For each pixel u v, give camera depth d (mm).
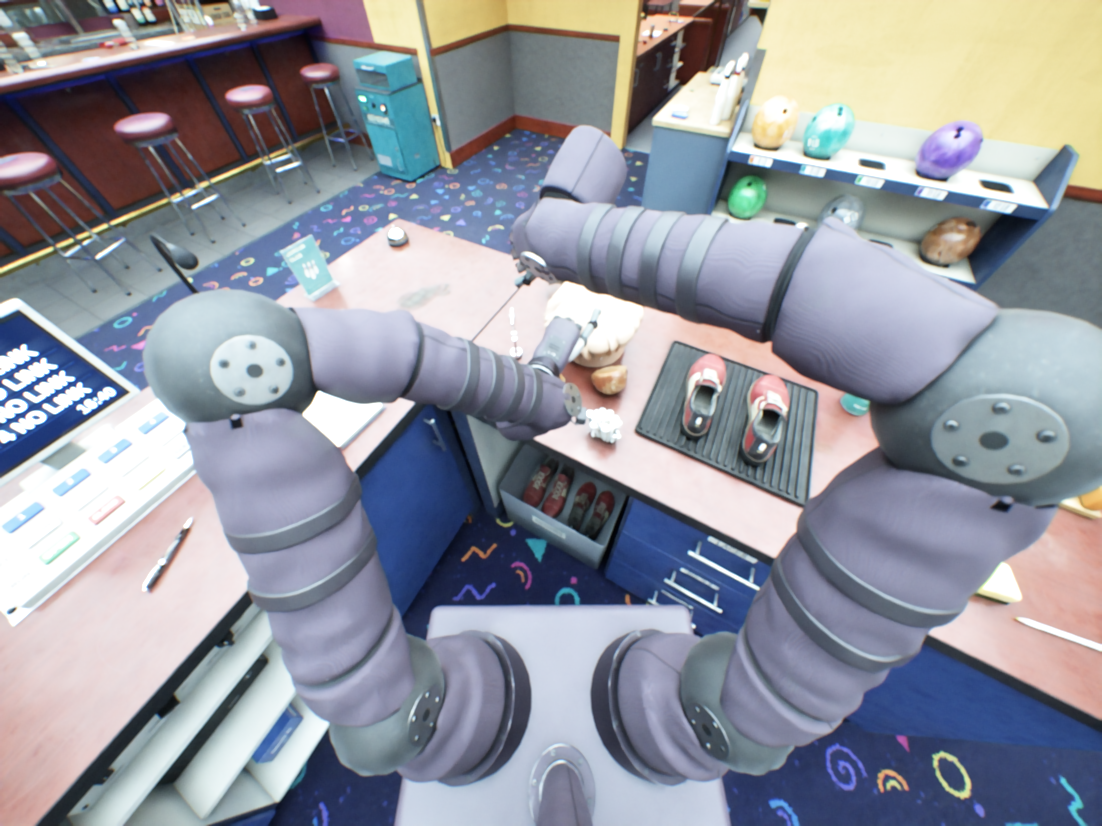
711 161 2303
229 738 968
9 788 553
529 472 1815
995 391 167
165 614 689
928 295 188
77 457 850
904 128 1787
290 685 1034
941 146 1621
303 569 275
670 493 826
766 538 766
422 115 3674
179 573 731
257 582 274
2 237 2637
